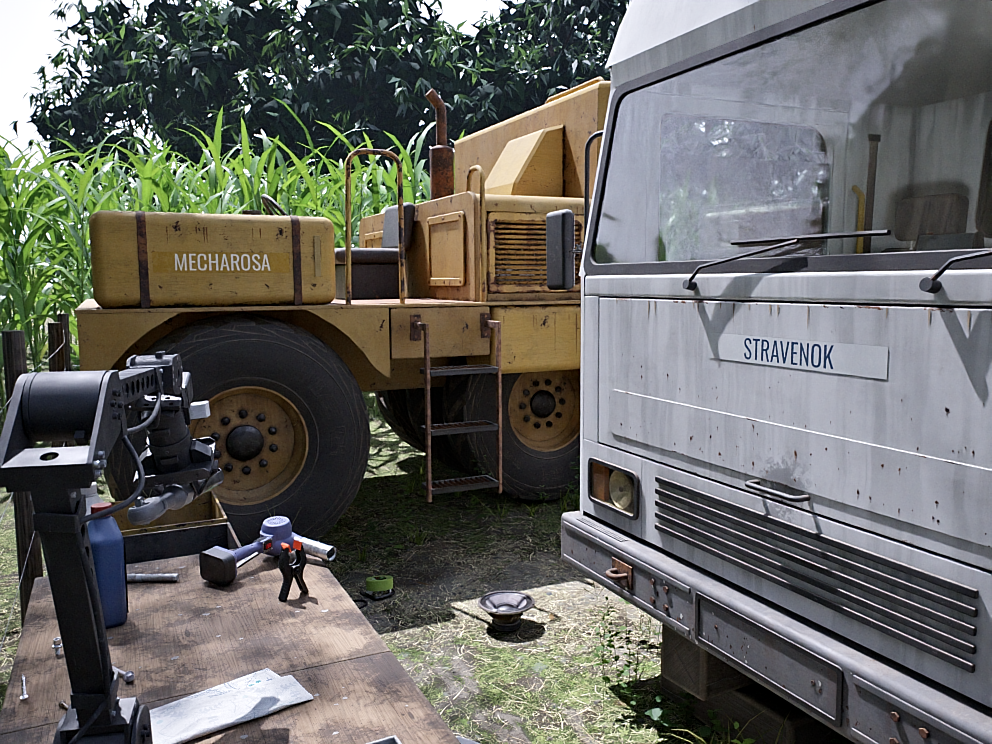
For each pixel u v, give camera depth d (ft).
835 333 6.599
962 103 11.638
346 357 17.365
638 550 9.019
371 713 4.237
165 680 4.614
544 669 10.582
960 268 5.650
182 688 4.521
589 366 10.022
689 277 8.213
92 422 2.662
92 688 2.853
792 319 7.004
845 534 6.616
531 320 15.657
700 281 8.062
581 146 17.046
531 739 8.990
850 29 8.352
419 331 14.654
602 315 9.699
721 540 7.924
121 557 5.316
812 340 6.817
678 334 8.416
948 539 5.805
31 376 2.675
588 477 10.103
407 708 4.282
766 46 8.594
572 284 11.099
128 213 12.697
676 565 8.536
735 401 7.696
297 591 5.897
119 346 12.622
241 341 13.523
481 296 15.250
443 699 9.850
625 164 10.267
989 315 5.454
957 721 5.622
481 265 15.186
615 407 9.523
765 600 7.609
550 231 11.311
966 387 5.623
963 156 11.658
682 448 8.432
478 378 17.091
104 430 2.642
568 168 17.566
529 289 16.129
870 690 6.222
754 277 7.388
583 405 10.199
